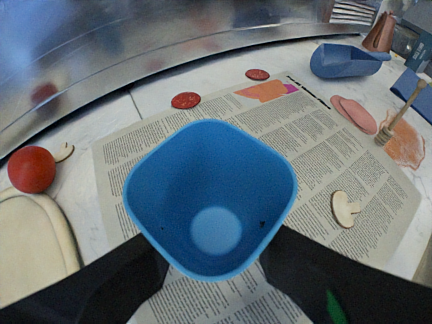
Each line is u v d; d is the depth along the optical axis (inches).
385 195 6.40
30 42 5.06
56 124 9.91
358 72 10.63
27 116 7.24
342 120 9.12
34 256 5.02
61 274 4.75
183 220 5.42
